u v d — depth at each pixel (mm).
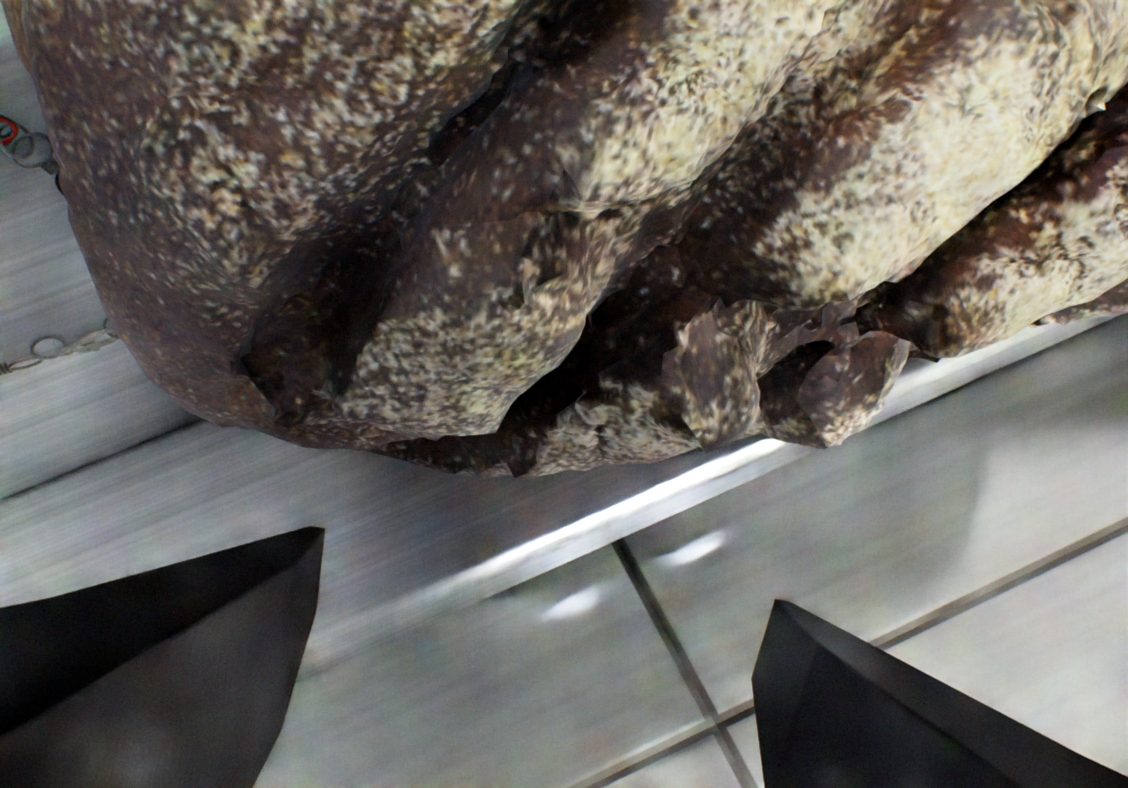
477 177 89
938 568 248
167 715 77
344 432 112
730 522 255
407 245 95
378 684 241
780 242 98
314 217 88
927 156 95
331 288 99
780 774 108
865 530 253
